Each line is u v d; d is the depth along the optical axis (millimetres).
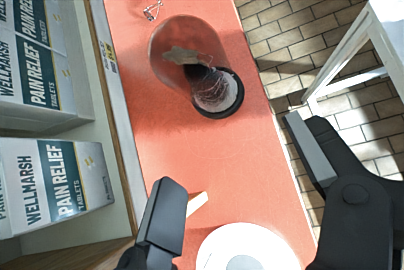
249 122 397
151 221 91
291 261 342
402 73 390
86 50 226
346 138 1129
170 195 109
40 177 142
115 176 202
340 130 1140
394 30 389
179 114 440
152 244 87
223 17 429
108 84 217
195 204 338
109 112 208
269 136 384
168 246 91
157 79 462
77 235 210
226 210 396
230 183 398
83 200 167
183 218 108
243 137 398
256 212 380
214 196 405
